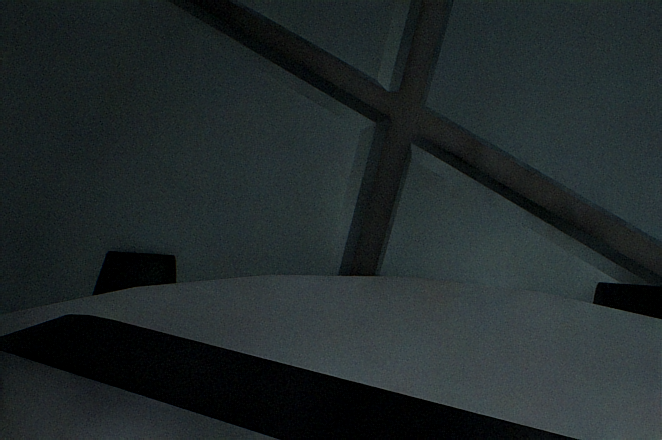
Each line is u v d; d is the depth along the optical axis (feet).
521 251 0.667
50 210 0.824
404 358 0.184
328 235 0.721
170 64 0.732
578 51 0.609
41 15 0.766
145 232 0.790
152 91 0.746
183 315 0.196
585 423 0.177
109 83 0.760
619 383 0.188
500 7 0.620
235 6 0.710
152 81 0.743
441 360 0.185
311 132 0.701
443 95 0.654
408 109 0.681
